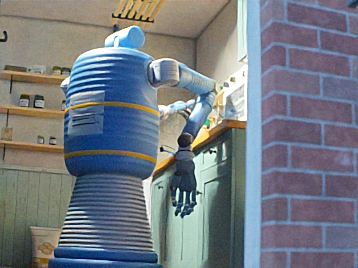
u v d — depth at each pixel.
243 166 2.877
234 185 2.845
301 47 1.746
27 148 4.975
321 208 1.654
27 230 4.864
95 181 2.708
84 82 2.781
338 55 1.779
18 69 4.947
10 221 4.839
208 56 5.248
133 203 2.715
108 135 2.678
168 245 3.874
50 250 4.683
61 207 4.985
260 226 1.694
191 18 5.208
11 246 4.798
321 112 1.718
